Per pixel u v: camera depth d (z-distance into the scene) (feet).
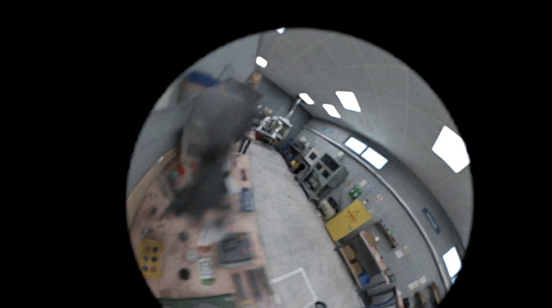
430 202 3.765
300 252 5.280
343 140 10.267
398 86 1.239
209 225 0.489
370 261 6.630
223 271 0.842
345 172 8.989
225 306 0.511
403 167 5.626
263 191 6.862
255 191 6.292
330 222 8.627
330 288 4.450
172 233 0.600
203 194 0.304
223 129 0.178
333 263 6.268
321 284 4.379
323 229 8.717
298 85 6.667
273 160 12.391
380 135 5.766
